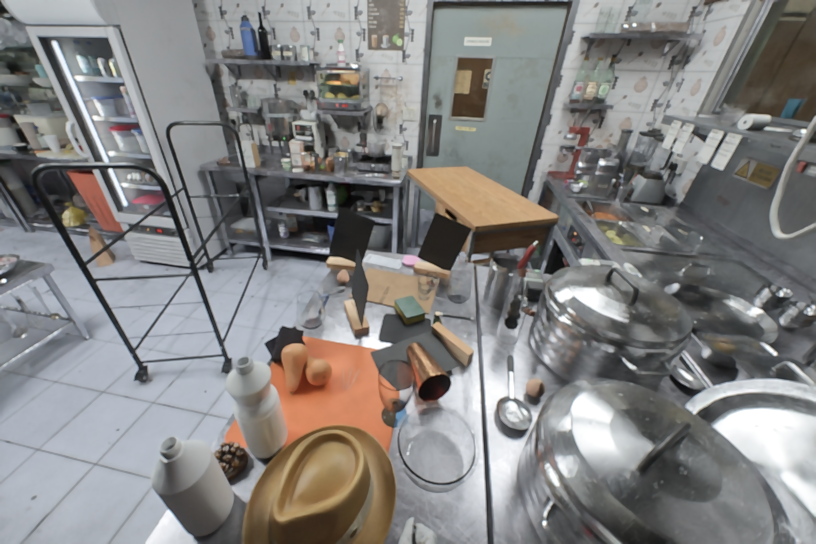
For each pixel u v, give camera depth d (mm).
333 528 507
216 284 2742
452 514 595
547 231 1729
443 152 2893
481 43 2429
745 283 1286
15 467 1473
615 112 2448
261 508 591
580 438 525
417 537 539
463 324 1044
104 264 2943
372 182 2437
